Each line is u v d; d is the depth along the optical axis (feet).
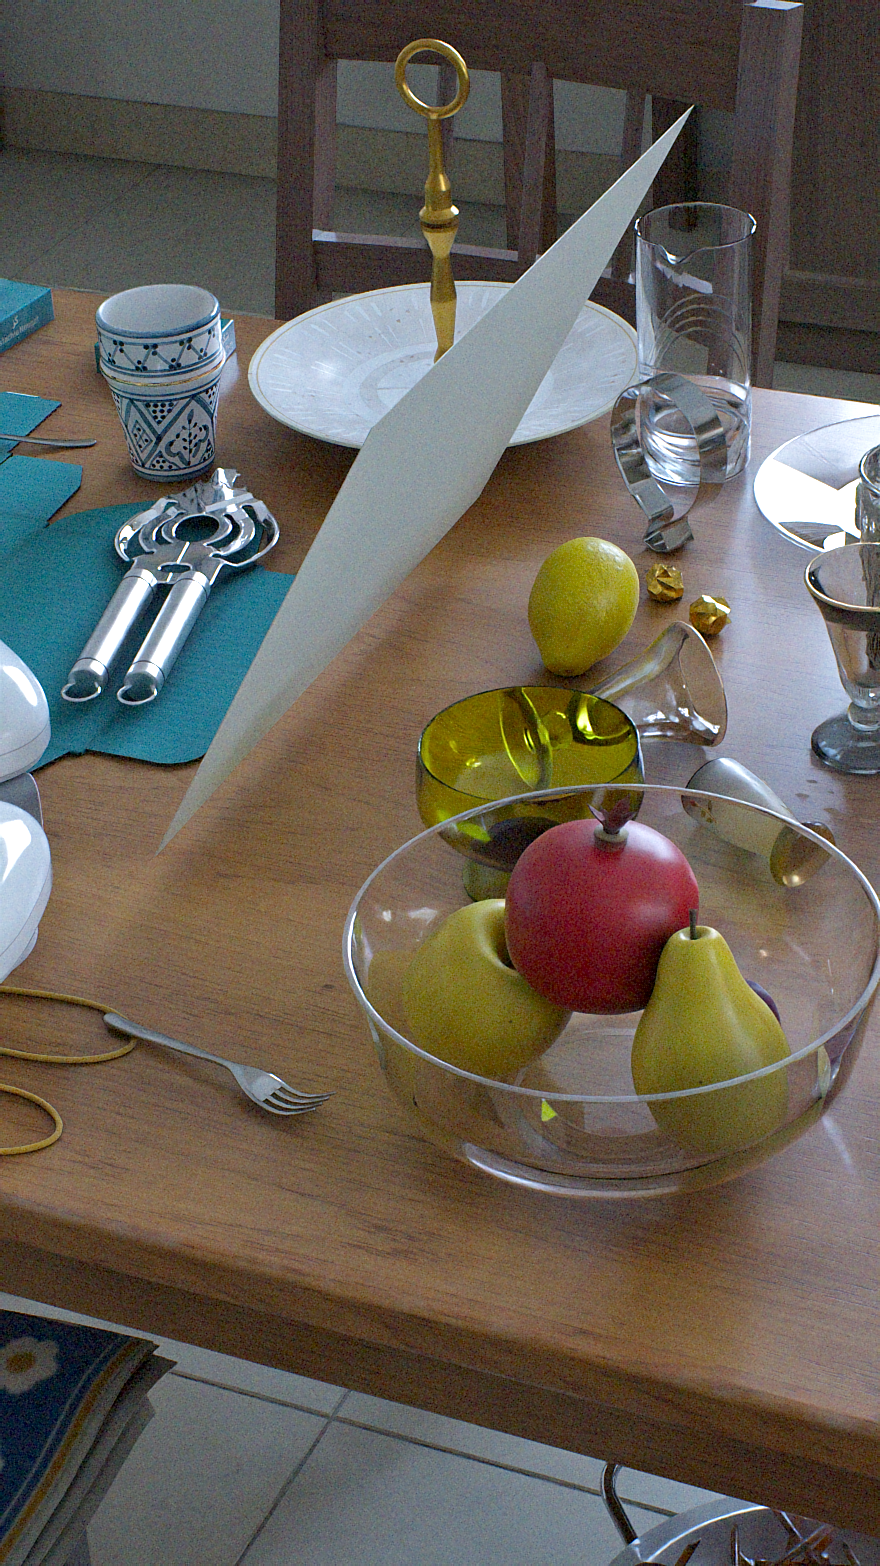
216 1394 7.581
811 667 5.615
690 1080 4.205
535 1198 4.396
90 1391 5.348
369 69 13.978
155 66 14.442
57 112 14.759
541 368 5.789
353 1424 7.481
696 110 13.287
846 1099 4.552
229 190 14.350
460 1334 4.203
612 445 5.988
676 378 5.855
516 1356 4.180
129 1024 4.765
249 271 13.527
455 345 4.677
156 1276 4.405
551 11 7.564
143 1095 4.641
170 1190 4.450
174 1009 4.822
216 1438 7.453
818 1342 4.118
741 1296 4.201
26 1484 5.201
